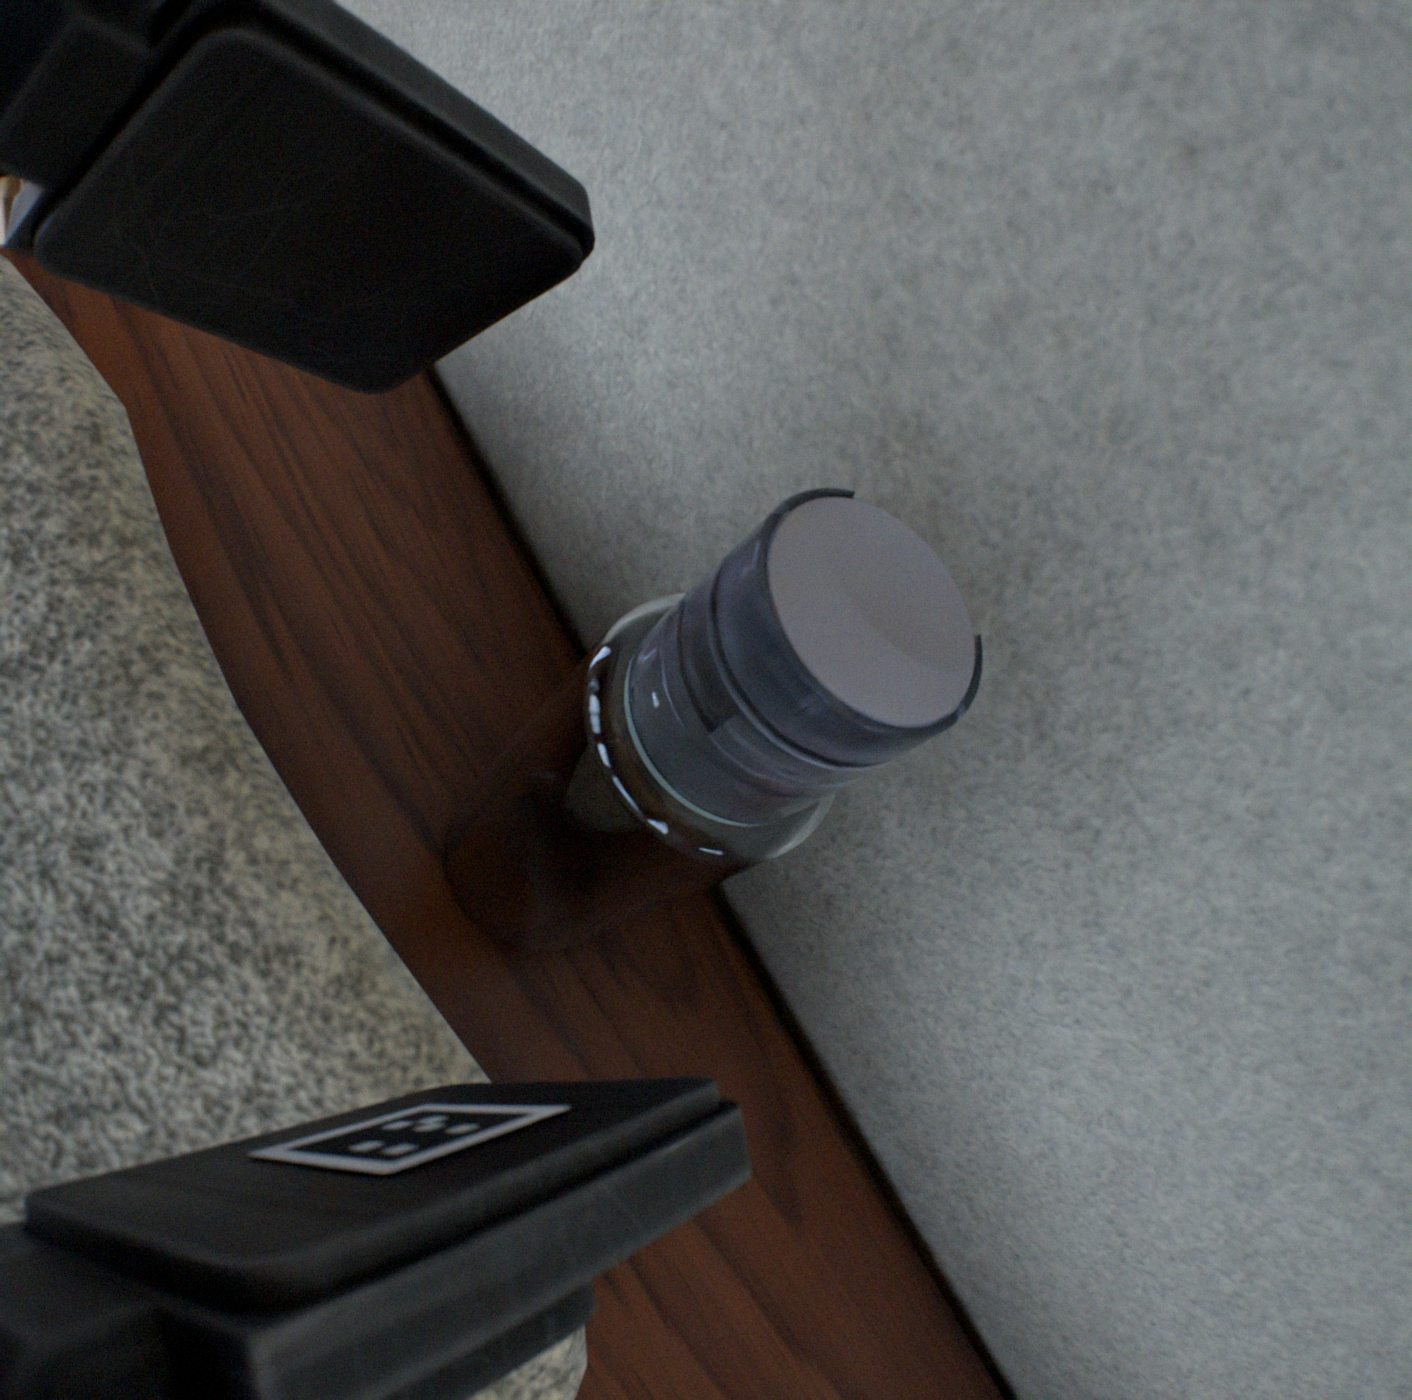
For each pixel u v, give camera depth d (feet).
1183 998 0.368
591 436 0.545
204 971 0.276
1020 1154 0.476
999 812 0.413
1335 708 0.285
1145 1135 0.406
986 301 0.331
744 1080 0.552
